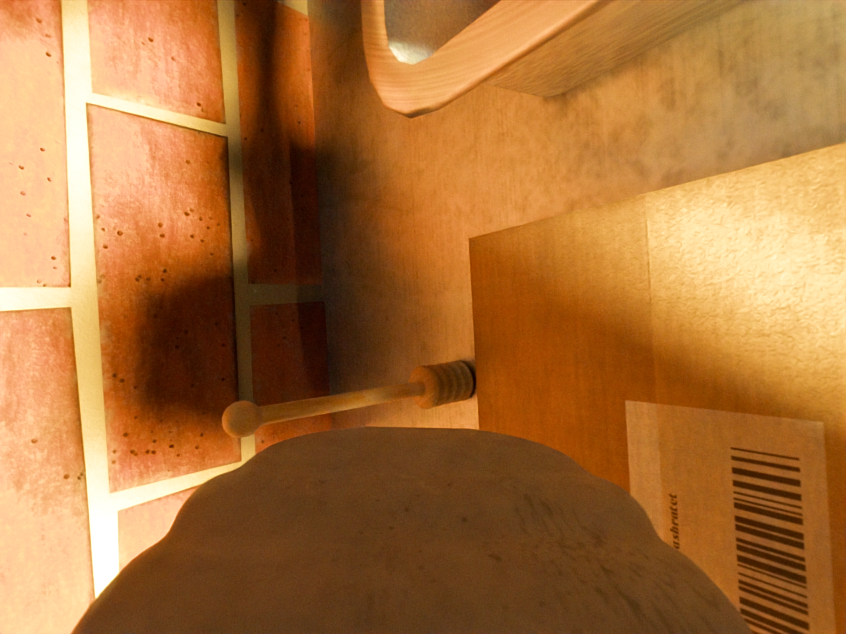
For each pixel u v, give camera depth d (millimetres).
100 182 237
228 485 85
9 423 212
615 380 147
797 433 111
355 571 63
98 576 233
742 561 121
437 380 191
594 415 154
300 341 310
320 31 312
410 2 146
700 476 128
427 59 125
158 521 250
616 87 148
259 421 144
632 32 124
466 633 55
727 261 121
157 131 256
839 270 103
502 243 183
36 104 222
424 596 59
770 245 113
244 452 285
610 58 137
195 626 54
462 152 206
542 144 171
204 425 266
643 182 142
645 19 118
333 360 316
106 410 237
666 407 135
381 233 261
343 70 289
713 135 126
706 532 128
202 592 58
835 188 103
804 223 108
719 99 125
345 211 294
